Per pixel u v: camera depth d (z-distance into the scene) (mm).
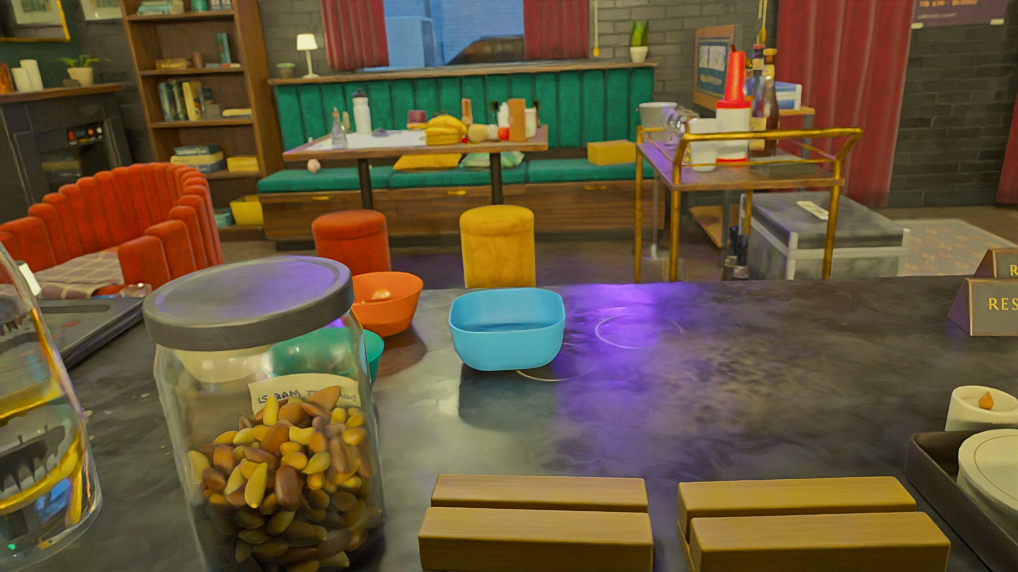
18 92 3557
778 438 453
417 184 3967
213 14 3989
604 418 488
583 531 327
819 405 490
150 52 4252
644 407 499
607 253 3850
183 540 385
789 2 3963
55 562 373
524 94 4262
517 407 508
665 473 423
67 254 2666
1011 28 4087
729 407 494
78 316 700
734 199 4521
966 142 4327
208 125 4521
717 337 609
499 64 4300
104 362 621
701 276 3406
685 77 4280
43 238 2564
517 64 4294
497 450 455
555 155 4460
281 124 4416
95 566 368
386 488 422
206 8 4089
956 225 4030
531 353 541
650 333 624
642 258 3728
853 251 2447
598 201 3976
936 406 481
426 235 4102
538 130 3356
